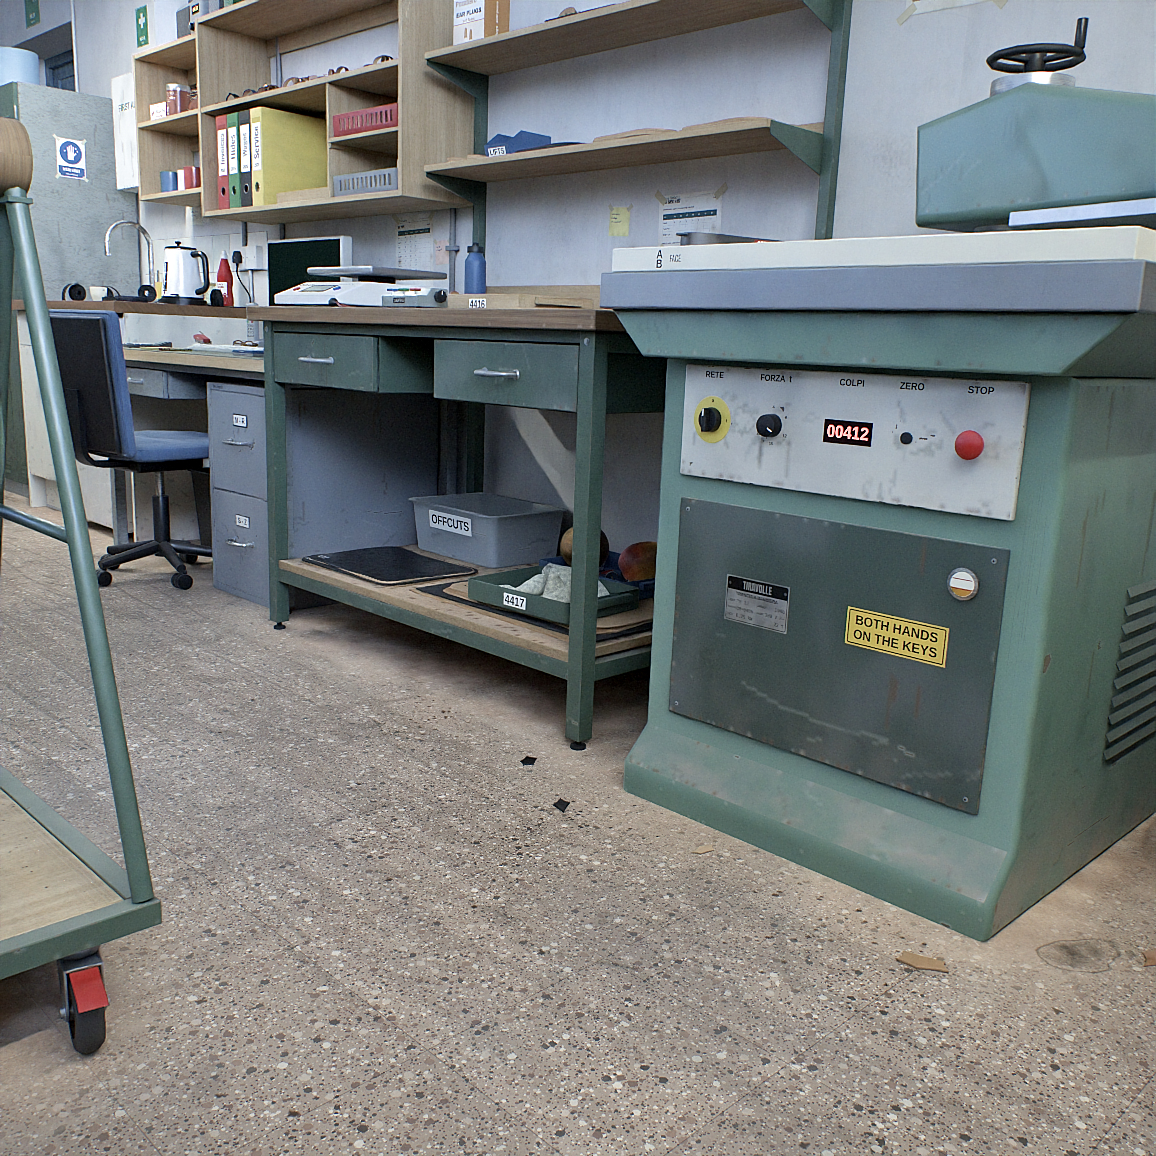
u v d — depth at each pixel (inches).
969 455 60.20
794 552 70.53
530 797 79.44
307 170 153.70
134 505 163.80
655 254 72.27
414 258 145.63
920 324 60.30
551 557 124.64
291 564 117.77
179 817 74.03
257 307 113.24
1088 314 54.08
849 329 63.42
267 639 117.44
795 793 72.10
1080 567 61.88
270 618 121.75
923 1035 53.51
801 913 64.59
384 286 111.93
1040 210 69.18
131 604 129.93
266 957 57.92
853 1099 48.73
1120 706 70.97
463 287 139.34
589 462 83.57
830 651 69.51
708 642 76.54
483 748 88.59
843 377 66.20
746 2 97.99
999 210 73.58
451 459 140.85
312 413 127.14
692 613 77.26
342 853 69.78
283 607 121.10
